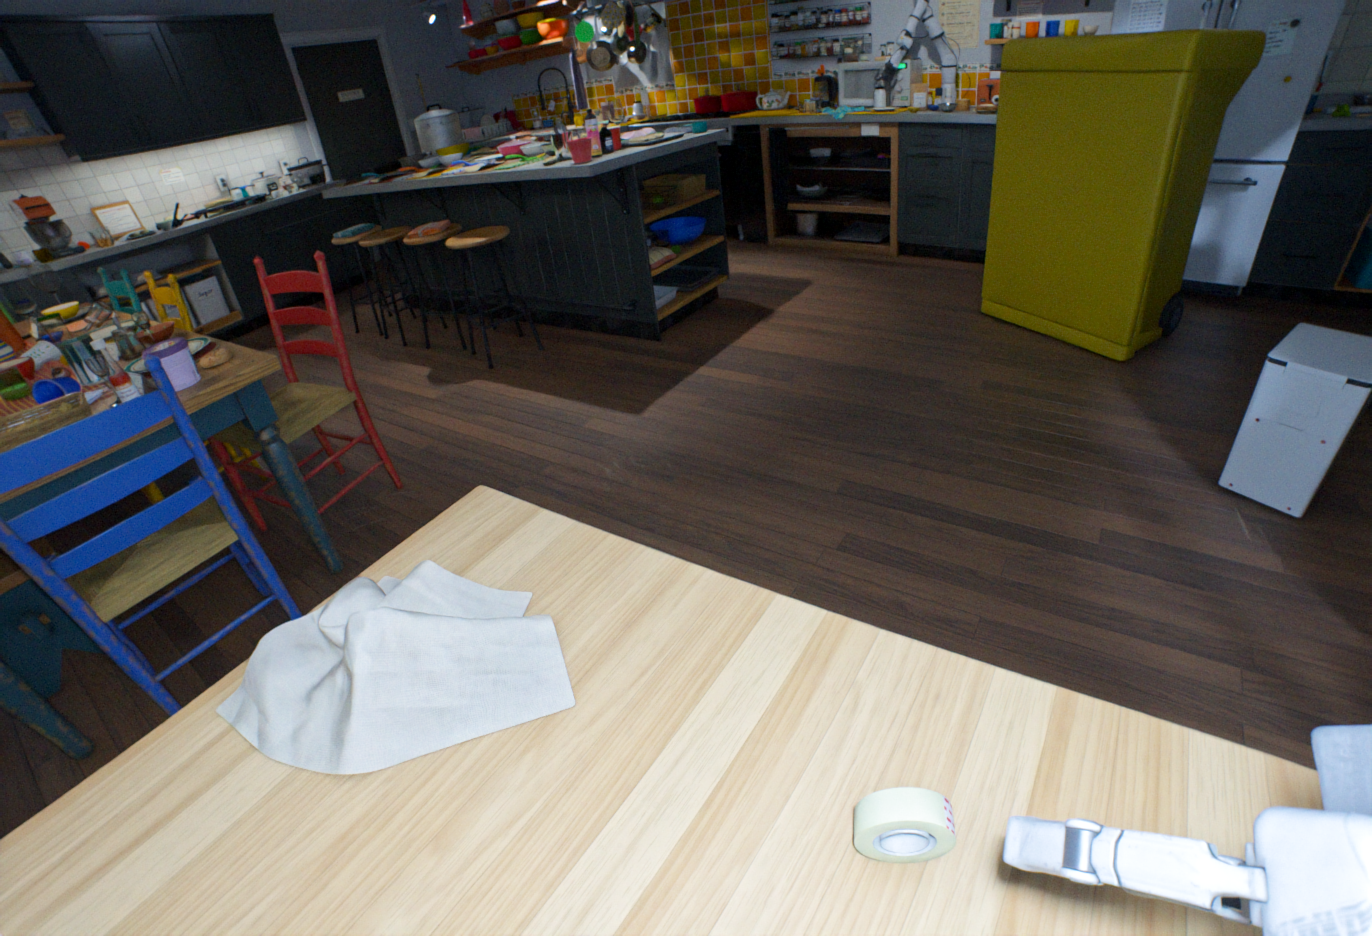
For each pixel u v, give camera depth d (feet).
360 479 7.083
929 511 6.286
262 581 5.630
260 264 6.649
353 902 1.094
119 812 1.277
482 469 7.867
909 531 6.073
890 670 1.462
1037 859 0.585
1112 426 7.180
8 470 3.326
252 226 14.173
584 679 1.538
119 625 5.020
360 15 16.627
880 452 7.254
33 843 1.229
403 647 1.522
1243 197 9.126
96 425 3.630
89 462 4.073
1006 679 1.391
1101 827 0.536
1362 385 4.648
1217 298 10.273
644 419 8.480
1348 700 3.887
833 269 13.085
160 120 12.674
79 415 4.136
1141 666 4.409
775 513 6.538
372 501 7.521
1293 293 9.840
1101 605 4.970
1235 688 4.107
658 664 1.557
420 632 1.561
